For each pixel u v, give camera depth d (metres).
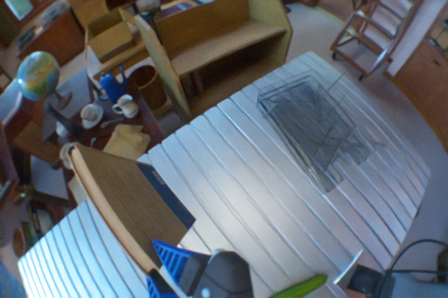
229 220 0.445
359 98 0.611
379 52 1.270
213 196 0.472
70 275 0.353
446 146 1.213
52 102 0.904
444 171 1.143
